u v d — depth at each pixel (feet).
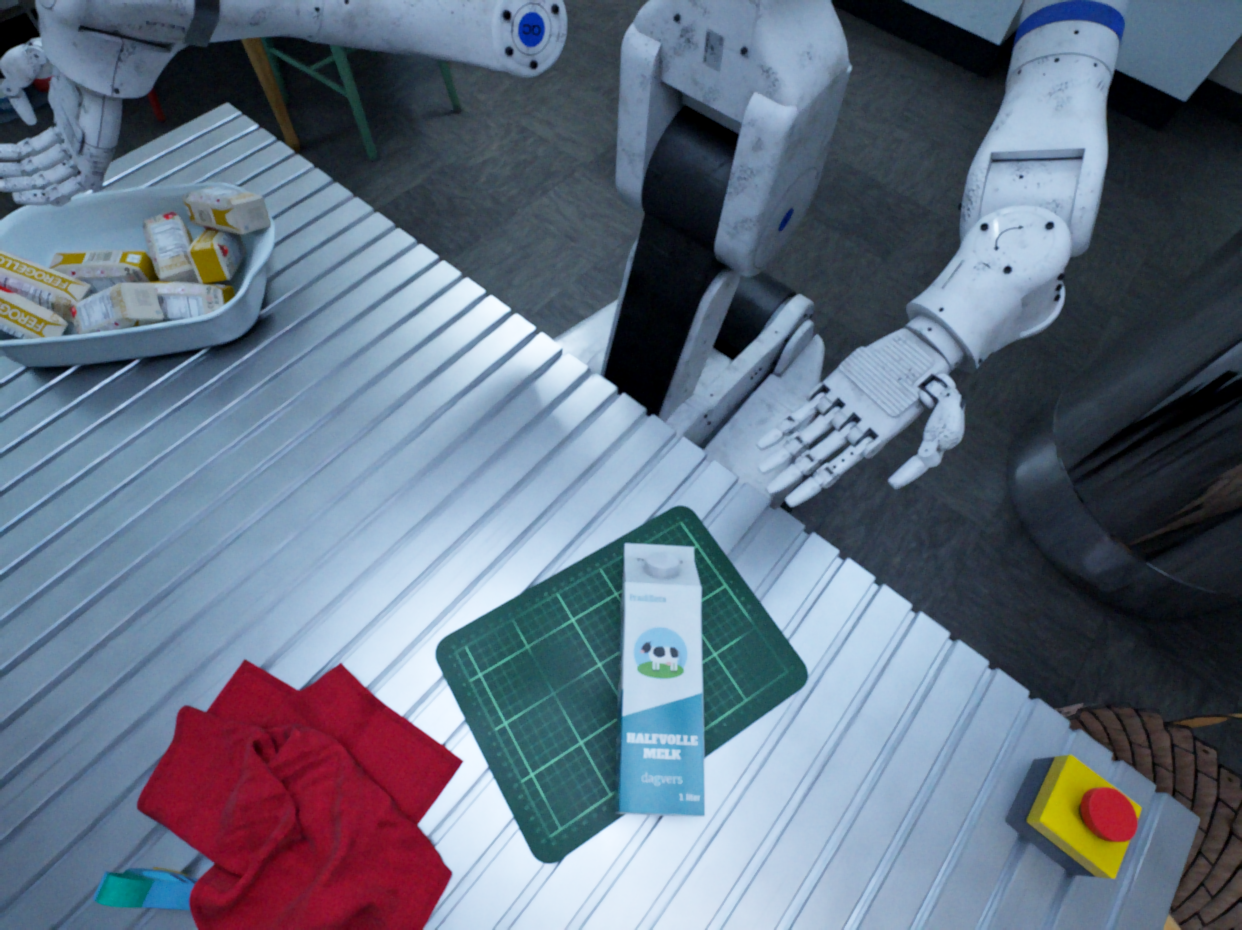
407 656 2.072
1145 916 1.804
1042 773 1.895
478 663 2.028
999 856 1.860
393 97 7.158
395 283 2.750
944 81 7.941
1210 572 4.069
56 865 1.747
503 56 2.049
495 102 7.212
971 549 4.961
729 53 1.927
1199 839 3.239
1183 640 4.708
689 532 2.279
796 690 2.044
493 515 2.318
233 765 1.821
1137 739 3.406
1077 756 2.003
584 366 2.601
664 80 2.168
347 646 2.045
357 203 2.963
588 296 5.938
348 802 1.728
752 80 1.945
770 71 1.884
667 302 2.837
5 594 2.046
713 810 1.879
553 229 6.319
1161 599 4.494
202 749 1.850
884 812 1.900
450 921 1.715
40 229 2.613
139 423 2.366
